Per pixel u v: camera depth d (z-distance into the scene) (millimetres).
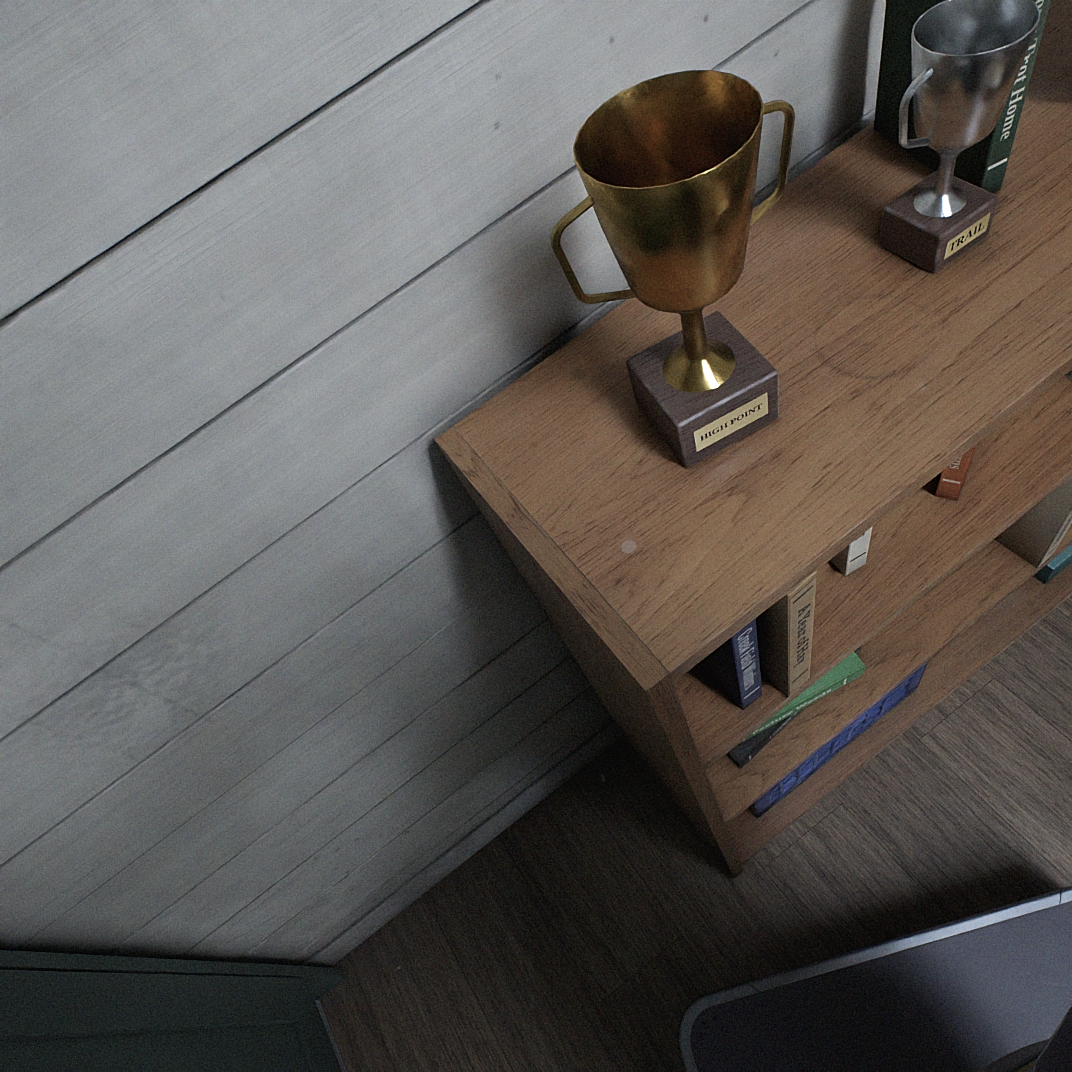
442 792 1211
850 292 614
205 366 532
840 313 606
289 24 428
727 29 587
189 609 670
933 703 1284
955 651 1316
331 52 449
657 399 547
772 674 747
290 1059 1122
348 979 1408
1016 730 1298
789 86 658
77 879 832
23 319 451
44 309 454
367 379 615
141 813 819
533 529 586
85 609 609
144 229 458
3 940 830
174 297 490
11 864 757
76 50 385
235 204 474
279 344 552
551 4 501
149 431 541
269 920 1168
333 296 551
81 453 524
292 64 442
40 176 411
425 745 1078
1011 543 1059
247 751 851
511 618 982
